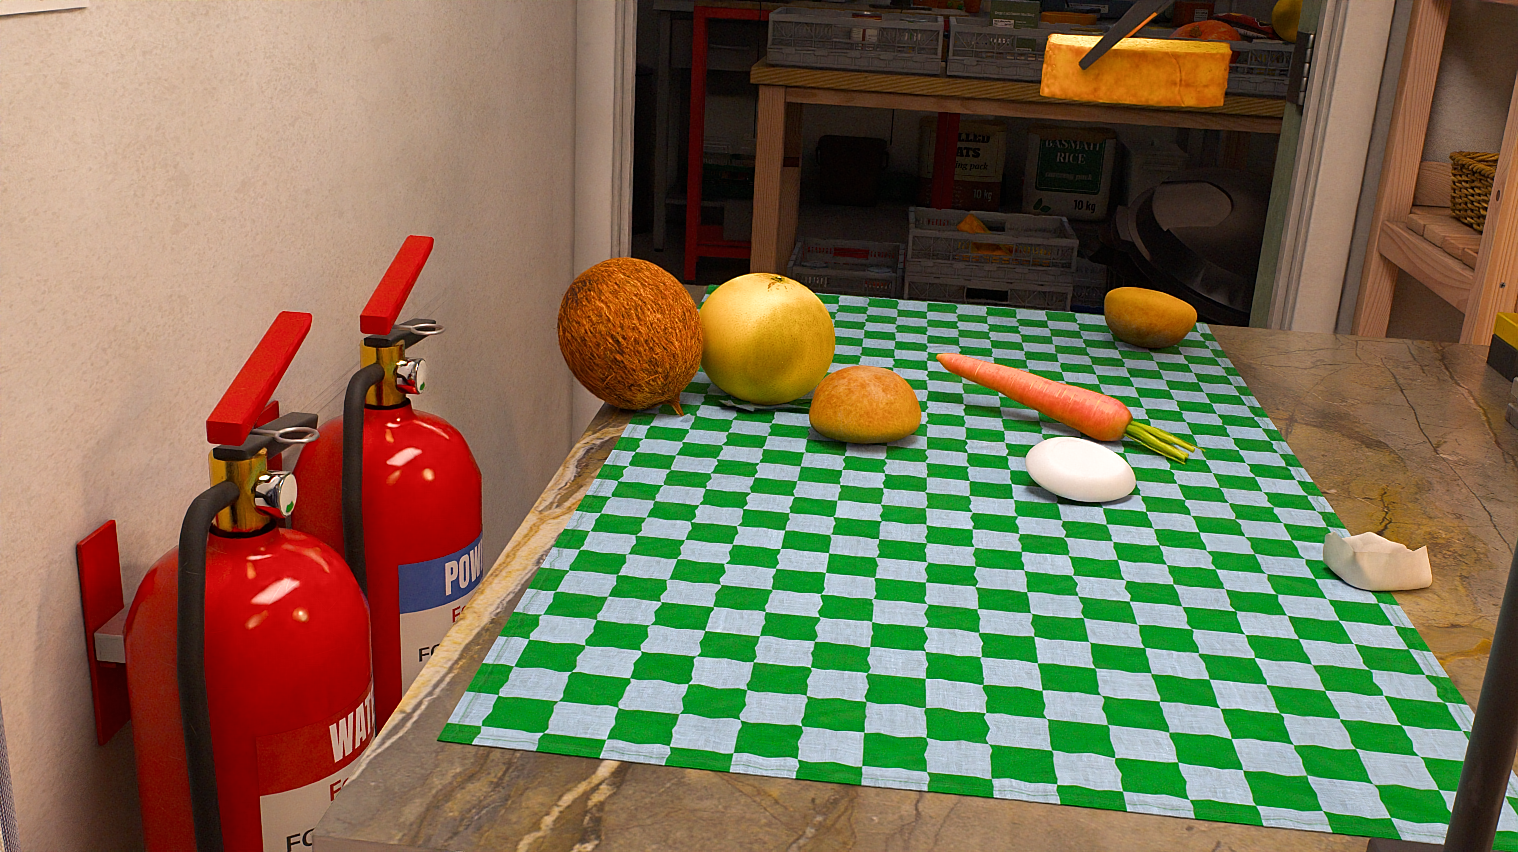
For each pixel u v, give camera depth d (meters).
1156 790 0.722
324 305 1.262
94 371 0.907
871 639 0.858
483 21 1.651
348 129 1.283
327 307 1.269
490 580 0.909
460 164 1.611
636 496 1.048
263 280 1.137
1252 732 0.779
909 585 0.931
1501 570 1.004
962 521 1.035
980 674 0.824
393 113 1.390
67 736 0.911
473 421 1.747
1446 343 1.579
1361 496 1.125
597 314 1.173
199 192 1.022
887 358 1.413
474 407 1.746
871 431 1.146
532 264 1.964
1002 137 5.361
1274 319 2.167
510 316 1.874
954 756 0.742
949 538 1.005
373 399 1.124
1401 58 2.009
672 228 5.911
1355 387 1.404
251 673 0.862
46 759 0.890
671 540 0.978
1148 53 1.260
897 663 0.832
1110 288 3.183
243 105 1.078
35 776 0.880
